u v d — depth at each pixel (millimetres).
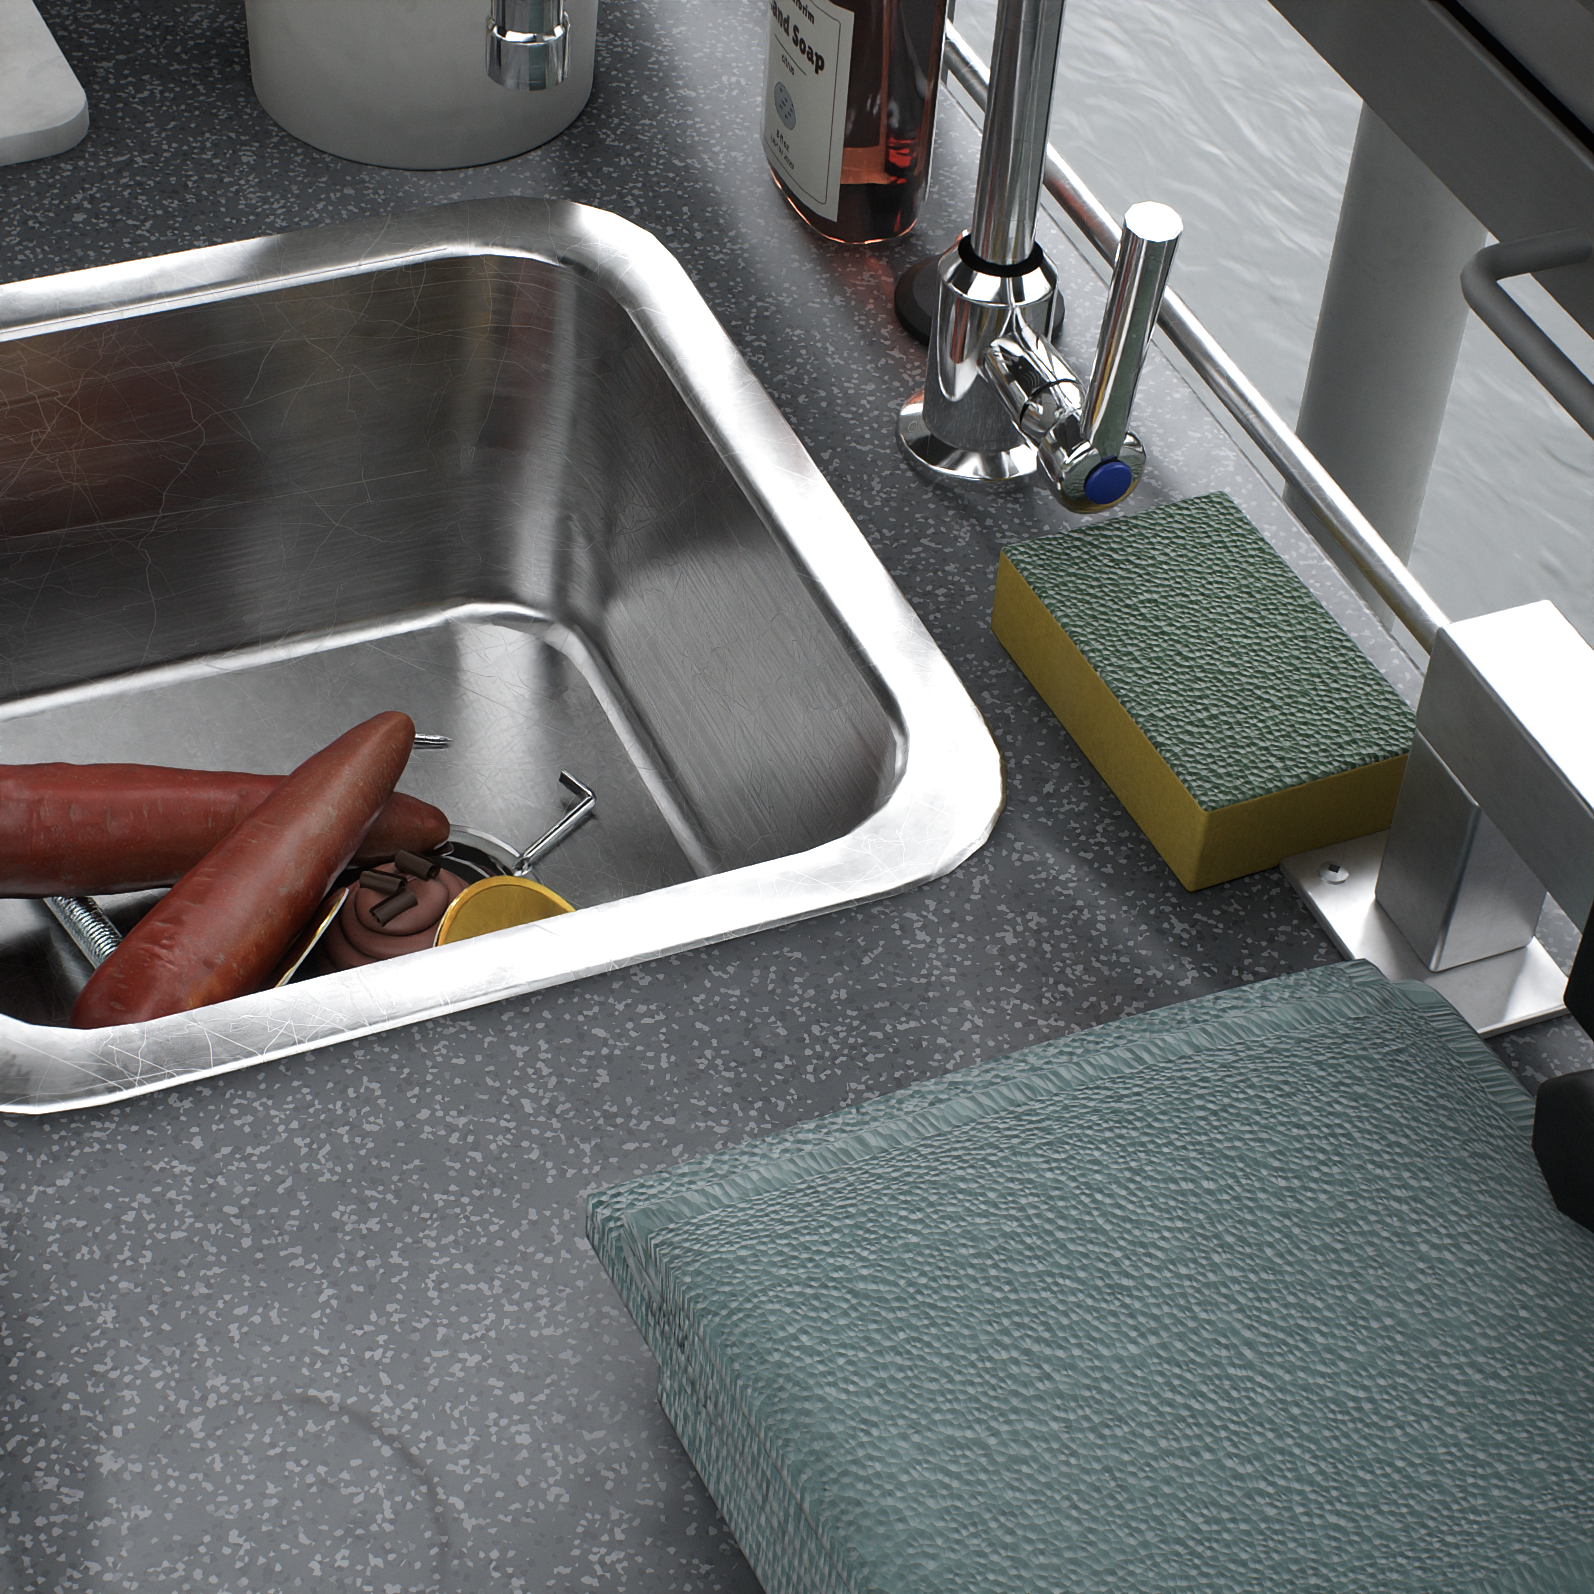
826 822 970
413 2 1037
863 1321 706
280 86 1080
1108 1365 701
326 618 1121
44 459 1040
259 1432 734
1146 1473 681
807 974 842
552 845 1062
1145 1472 681
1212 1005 813
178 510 1071
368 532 1106
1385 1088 775
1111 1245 725
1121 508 982
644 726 1094
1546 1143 741
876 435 999
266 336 1045
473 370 1083
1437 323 1677
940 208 1085
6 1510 716
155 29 1132
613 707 1107
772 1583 708
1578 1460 699
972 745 902
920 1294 712
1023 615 916
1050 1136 748
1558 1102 733
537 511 1113
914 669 922
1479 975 850
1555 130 587
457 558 1126
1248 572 917
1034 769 900
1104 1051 774
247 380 1052
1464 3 607
